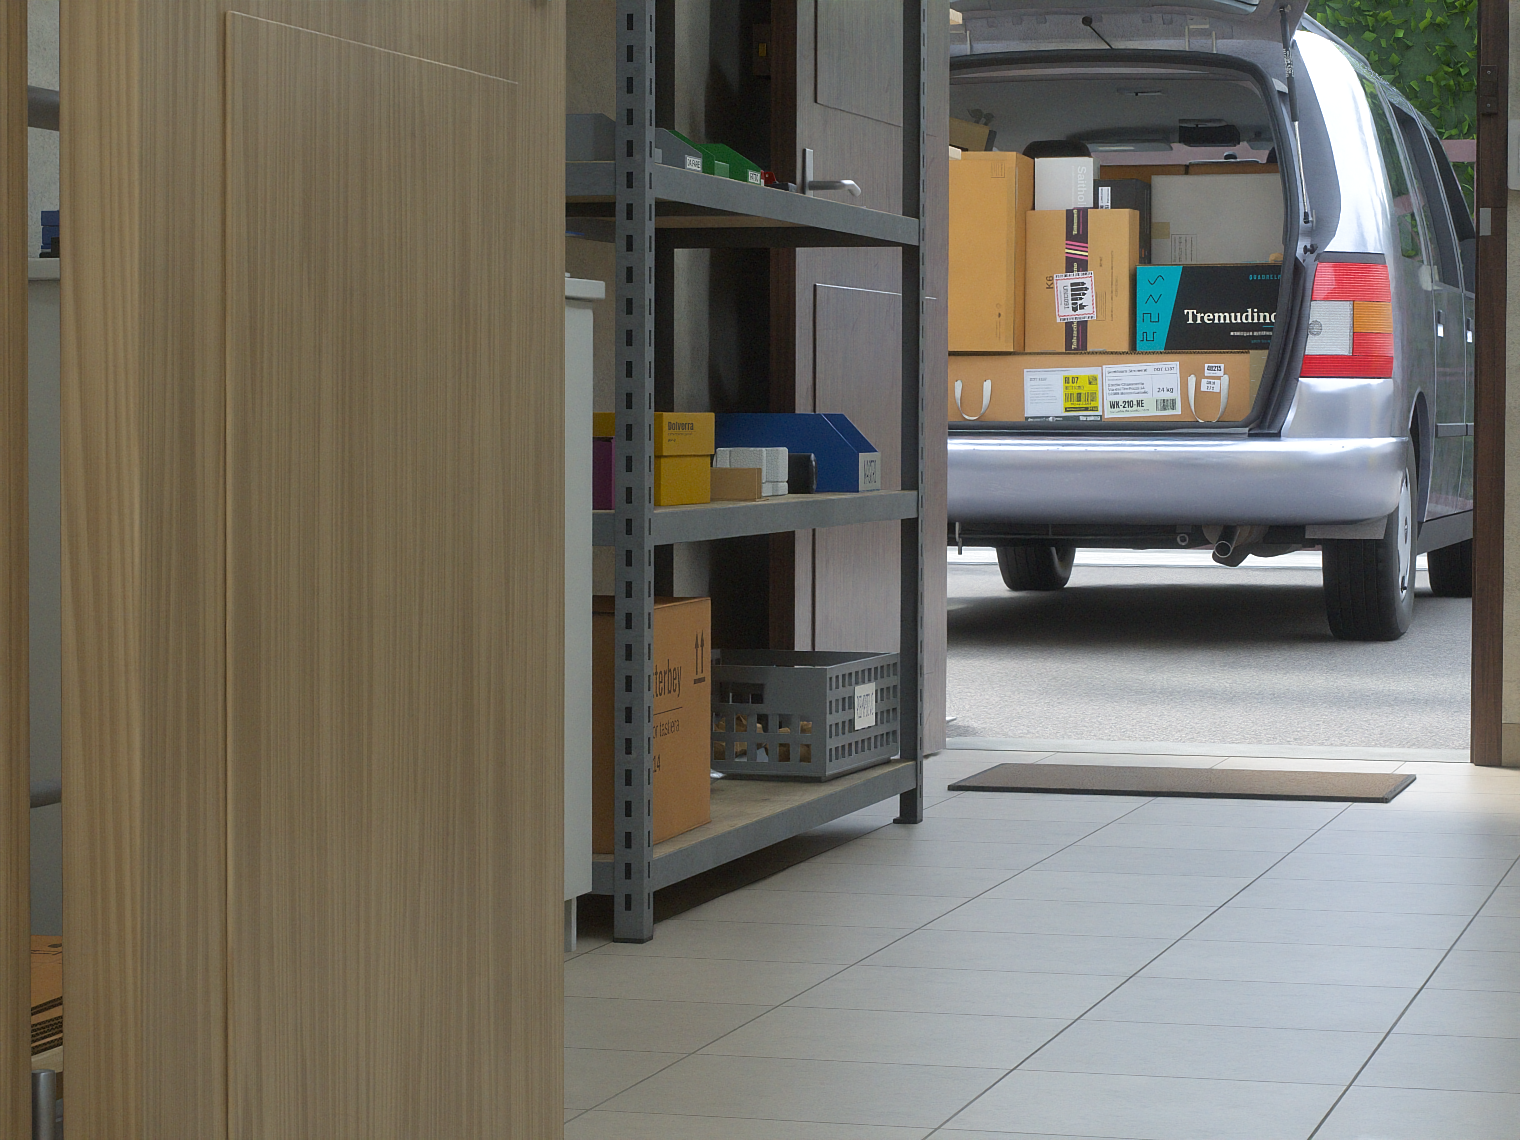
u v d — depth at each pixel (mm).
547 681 2634
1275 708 8546
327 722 2241
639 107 4682
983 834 5964
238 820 2119
